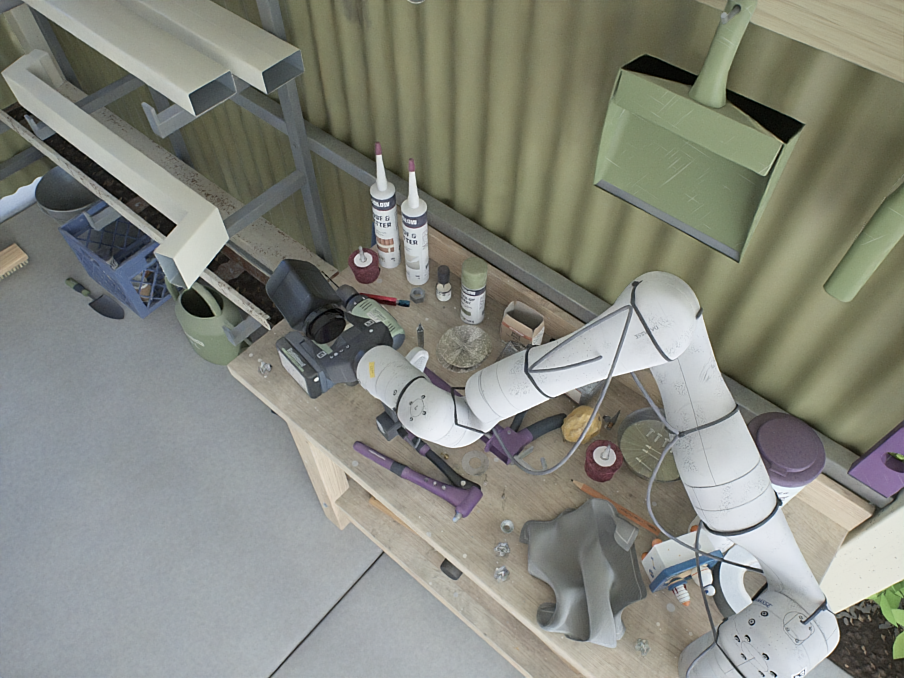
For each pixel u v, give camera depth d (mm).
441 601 1829
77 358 2430
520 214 1327
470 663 1870
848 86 791
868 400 1052
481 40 1123
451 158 1374
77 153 2209
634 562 1148
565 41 1014
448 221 1435
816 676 1854
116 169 1599
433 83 1252
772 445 1021
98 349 2452
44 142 2239
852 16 673
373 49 1302
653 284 728
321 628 1921
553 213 1260
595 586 1064
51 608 1947
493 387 837
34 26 2407
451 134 1326
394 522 1870
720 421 759
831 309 1004
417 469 1247
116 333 2492
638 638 1066
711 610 1108
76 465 2197
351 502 1902
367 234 1803
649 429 1281
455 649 1890
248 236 1938
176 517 2101
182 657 1875
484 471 1244
